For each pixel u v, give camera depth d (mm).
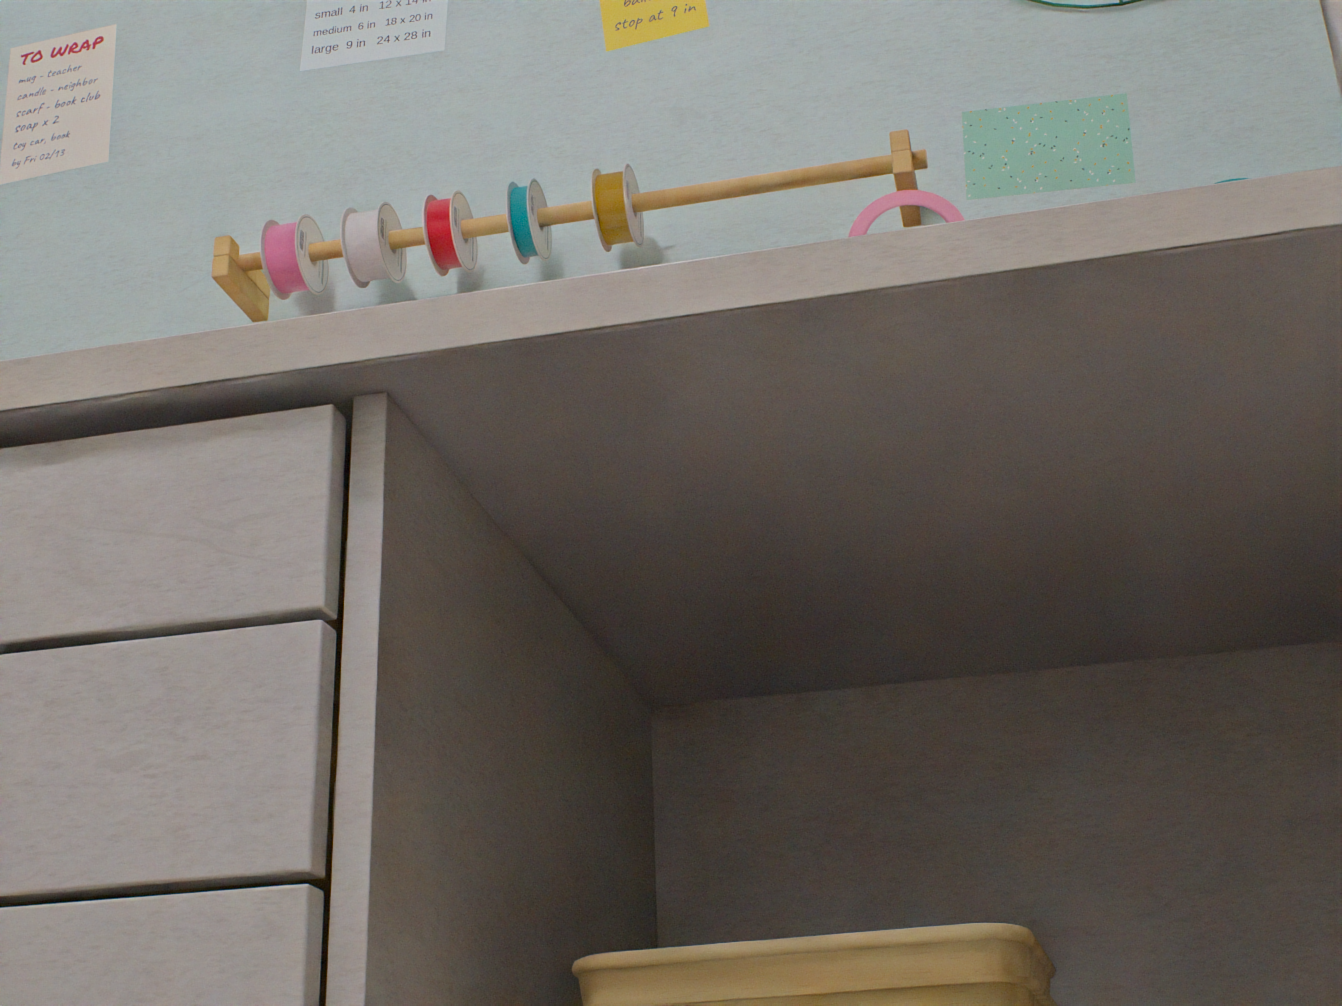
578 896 1082
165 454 839
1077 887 1231
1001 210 1459
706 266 796
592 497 974
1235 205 748
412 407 863
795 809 1298
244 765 766
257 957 730
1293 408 897
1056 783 1263
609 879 1164
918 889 1255
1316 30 1458
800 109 1544
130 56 1750
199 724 778
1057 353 832
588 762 1145
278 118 1675
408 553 849
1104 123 1469
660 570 1083
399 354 815
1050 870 1240
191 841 757
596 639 1202
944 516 1016
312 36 1705
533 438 901
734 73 1575
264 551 806
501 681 975
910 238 778
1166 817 1236
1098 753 1264
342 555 841
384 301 1564
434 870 833
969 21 1540
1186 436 924
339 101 1666
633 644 1214
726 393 860
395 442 849
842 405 877
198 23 1747
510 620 1007
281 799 755
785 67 1565
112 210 1677
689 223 1524
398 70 1665
